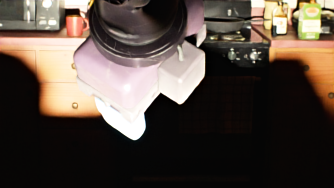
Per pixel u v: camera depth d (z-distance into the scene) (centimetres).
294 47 357.0
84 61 50.1
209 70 355.7
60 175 367.3
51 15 366.0
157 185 367.9
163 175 366.1
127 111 51.8
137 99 50.9
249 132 357.3
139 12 45.2
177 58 51.0
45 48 354.7
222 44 355.4
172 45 48.9
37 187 368.1
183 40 50.1
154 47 48.8
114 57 48.9
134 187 367.5
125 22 46.8
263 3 415.7
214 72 356.0
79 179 368.3
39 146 365.4
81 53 50.2
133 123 53.2
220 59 356.3
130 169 364.8
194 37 54.5
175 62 50.9
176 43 49.1
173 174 367.0
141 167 364.9
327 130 369.4
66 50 355.0
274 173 373.0
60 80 358.6
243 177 365.7
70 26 355.4
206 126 355.2
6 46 353.5
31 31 371.2
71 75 356.3
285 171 373.7
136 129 56.7
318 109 367.3
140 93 50.8
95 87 51.8
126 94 49.4
